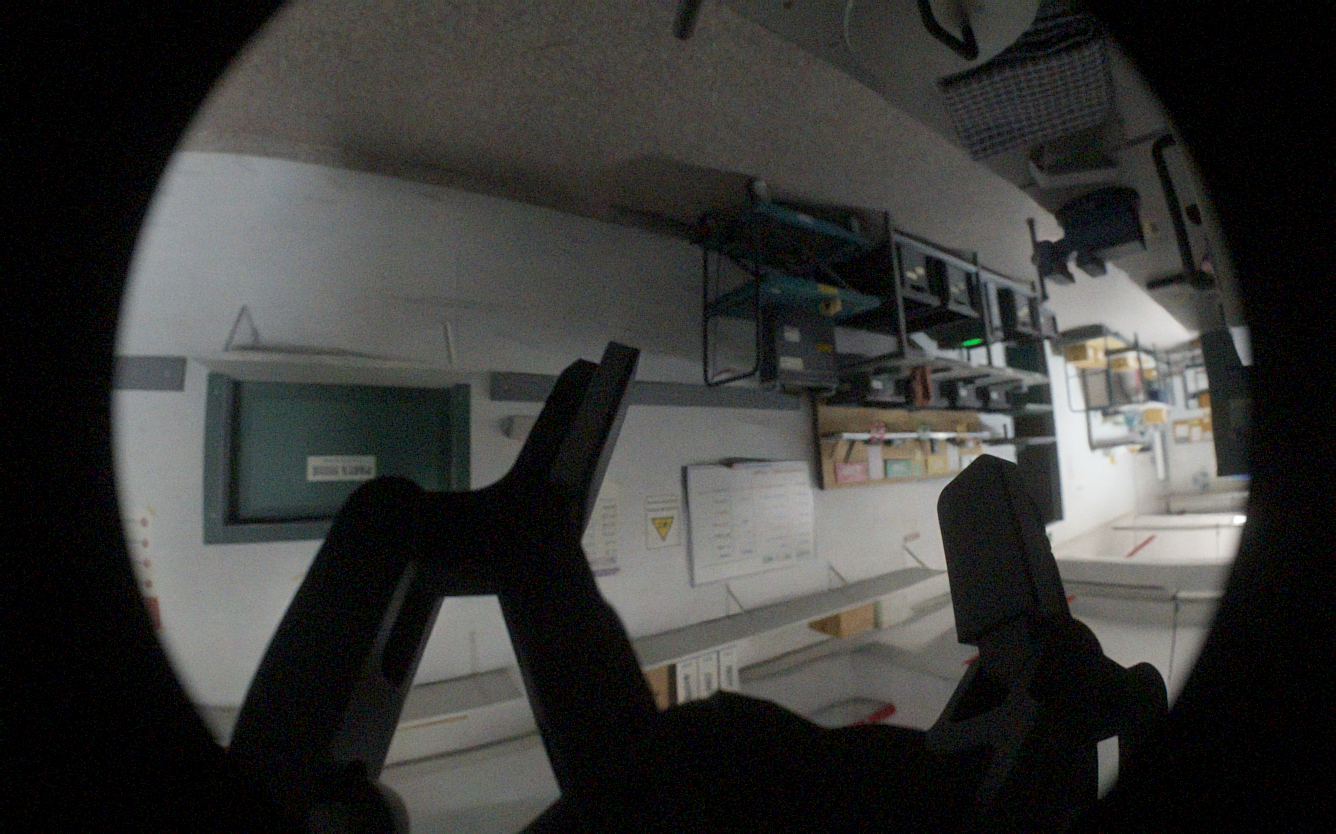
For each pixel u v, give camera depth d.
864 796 0.057
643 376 2.448
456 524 0.073
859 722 2.563
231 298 1.567
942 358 2.736
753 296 2.178
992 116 0.490
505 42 1.410
